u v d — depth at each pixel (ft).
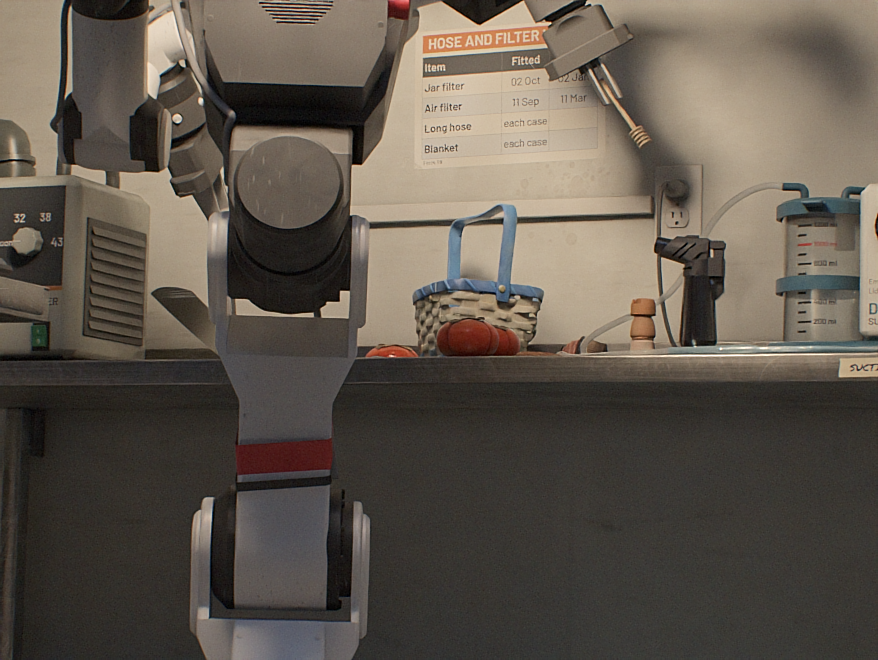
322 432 8.540
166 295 10.232
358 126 8.652
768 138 10.738
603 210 10.941
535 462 11.004
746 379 9.117
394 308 11.348
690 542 10.689
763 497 10.584
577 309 11.000
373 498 11.292
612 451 10.869
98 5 8.679
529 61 11.209
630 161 10.974
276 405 8.524
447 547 11.126
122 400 11.103
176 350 11.693
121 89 9.010
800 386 9.261
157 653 11.642
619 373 9.311
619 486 10.840
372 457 11.314
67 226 10.769
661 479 10.769
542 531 10.958
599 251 10.988
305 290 8.294
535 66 11.195
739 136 10.790
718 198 10.799
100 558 11.813
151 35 9.956
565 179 11.086
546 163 11.129
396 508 11.242
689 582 10.673
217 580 8.571
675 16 10.962
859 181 10.562
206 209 10.359
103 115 9.052
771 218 10.696
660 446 10.786
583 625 10.839
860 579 10.386
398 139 11.427
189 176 10.177
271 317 8.767
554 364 9.416
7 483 11.813
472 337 9.647
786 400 10.032
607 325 10.045
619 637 10.770
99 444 11.879
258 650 8.514
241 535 8.514
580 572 10.869
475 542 11.076
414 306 11.310
